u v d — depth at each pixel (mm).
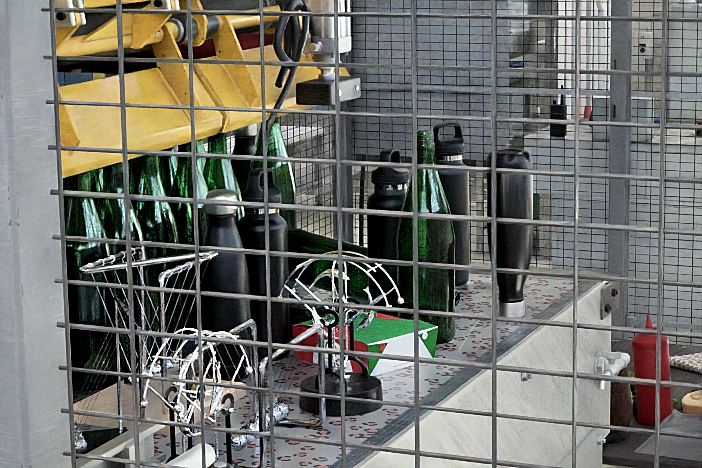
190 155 1126
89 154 2011
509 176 2689
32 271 1179
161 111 2186
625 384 3762
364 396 2277
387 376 2455
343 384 1109
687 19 984
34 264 1180
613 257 6181
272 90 2455
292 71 2321
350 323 2335
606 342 3040
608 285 3010
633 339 3889
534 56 9309
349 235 6595
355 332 2483
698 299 6210
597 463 3011
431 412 2286
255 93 2365
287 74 2520
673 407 4023
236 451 2140
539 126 8862
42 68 1175
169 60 1120
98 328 1178
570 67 8736
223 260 2396
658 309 1018
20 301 1169
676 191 6172
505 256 2718
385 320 2543
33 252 1178
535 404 2682
